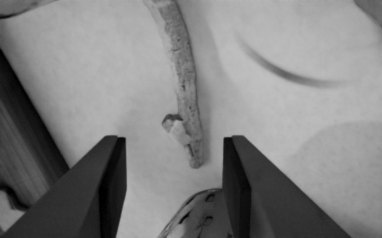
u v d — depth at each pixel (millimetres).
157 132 289
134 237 336
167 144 290
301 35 230
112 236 91
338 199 261
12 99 305
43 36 291
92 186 86
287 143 258
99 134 308
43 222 72
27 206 332
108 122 301
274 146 262
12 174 323
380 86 226
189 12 248
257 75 248
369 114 234
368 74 226
